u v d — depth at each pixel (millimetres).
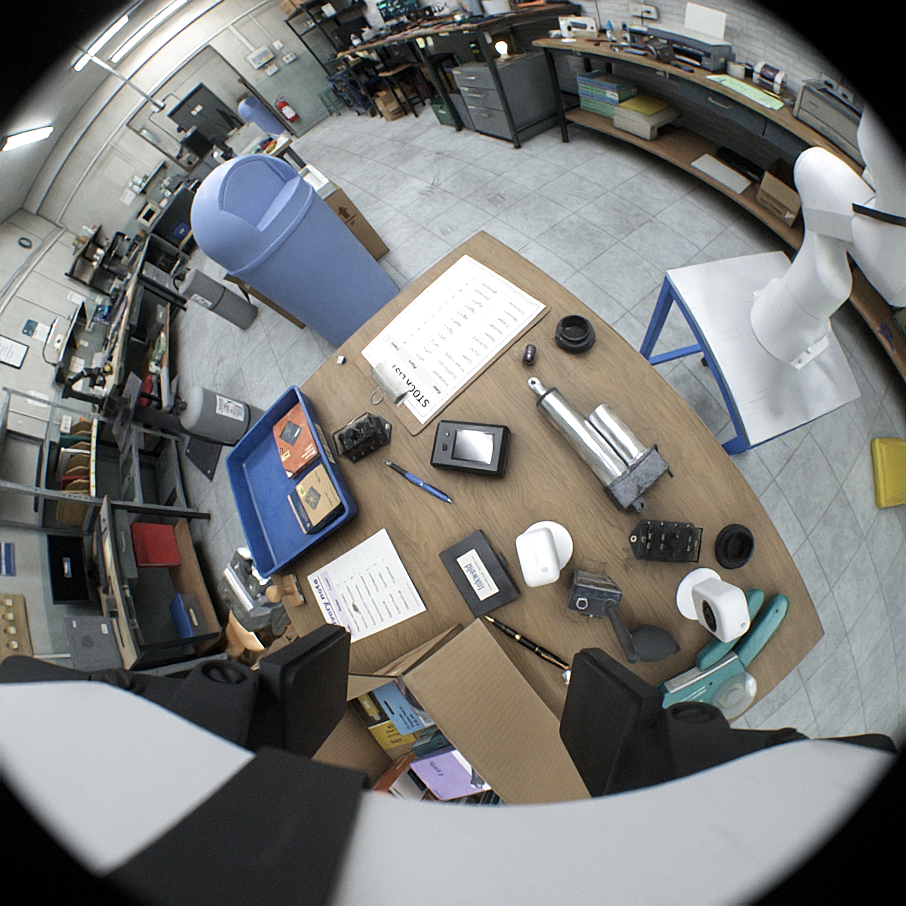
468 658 336
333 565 555
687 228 1084
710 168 867
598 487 427
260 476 662
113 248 2528
